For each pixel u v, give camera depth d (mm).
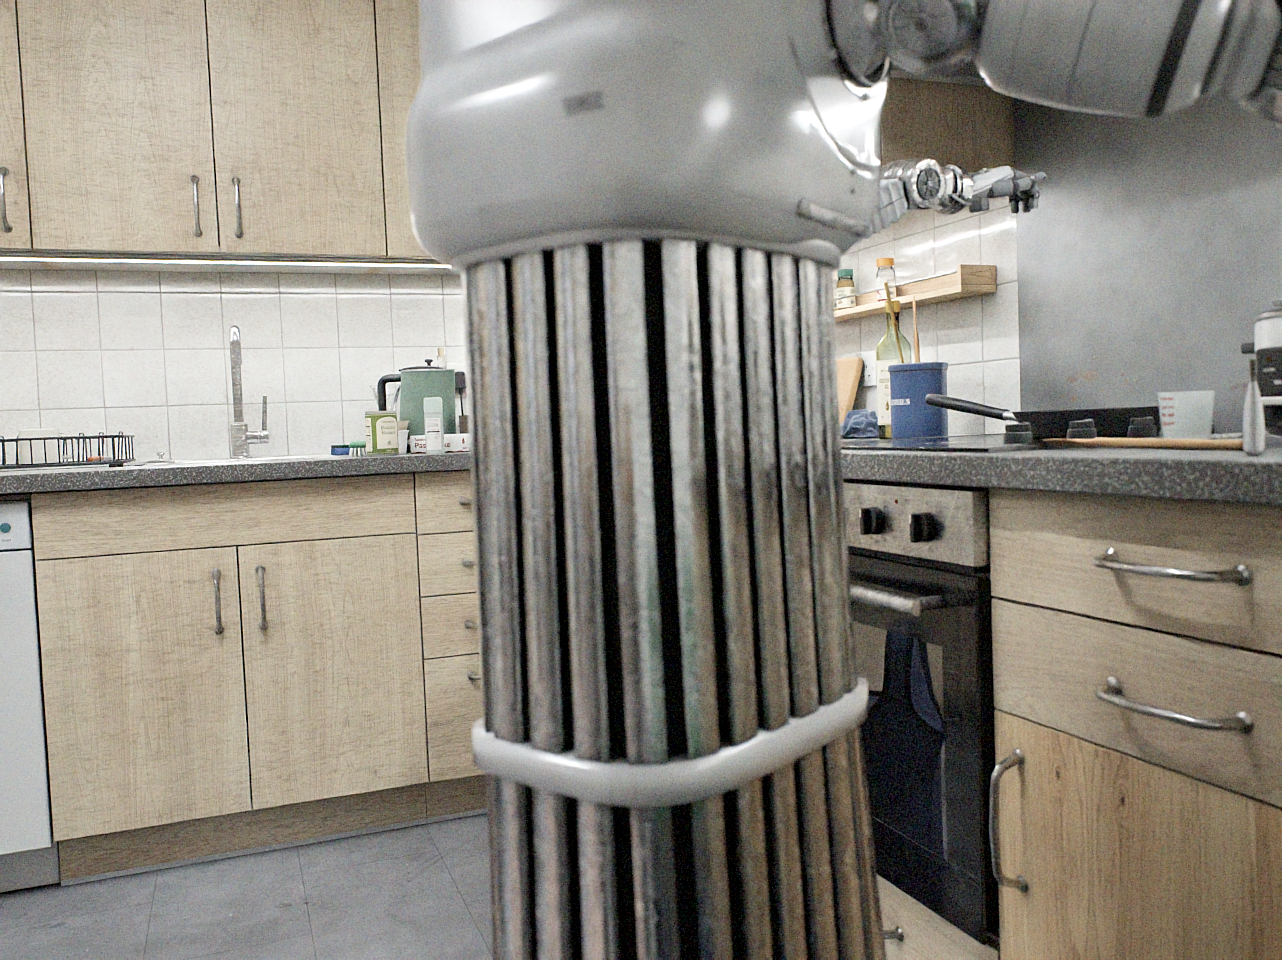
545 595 810
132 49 2506
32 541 2263
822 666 913
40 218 2447
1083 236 1923
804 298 889
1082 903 1226
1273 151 1570
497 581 846
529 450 812
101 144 2488
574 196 741
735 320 808
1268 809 996
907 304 2329
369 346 3040
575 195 740
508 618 838
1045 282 2018
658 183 722
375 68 2708
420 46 868
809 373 892
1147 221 1789
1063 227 1967
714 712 794
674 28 721
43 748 2261
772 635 846
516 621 838
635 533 769
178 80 2543
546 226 770
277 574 2421
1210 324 1686
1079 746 1217
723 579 806
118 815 2316
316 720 2461
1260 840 1005
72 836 2285
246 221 2608
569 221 755
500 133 775
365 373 3038
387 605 2512
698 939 818
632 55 713
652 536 768
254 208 2613
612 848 788
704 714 789
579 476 782
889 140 1975
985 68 836
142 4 2511
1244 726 1009
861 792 973
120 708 2312
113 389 2805
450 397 2880
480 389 863
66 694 2273
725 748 809
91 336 2782
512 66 768
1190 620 1066
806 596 886
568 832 819
